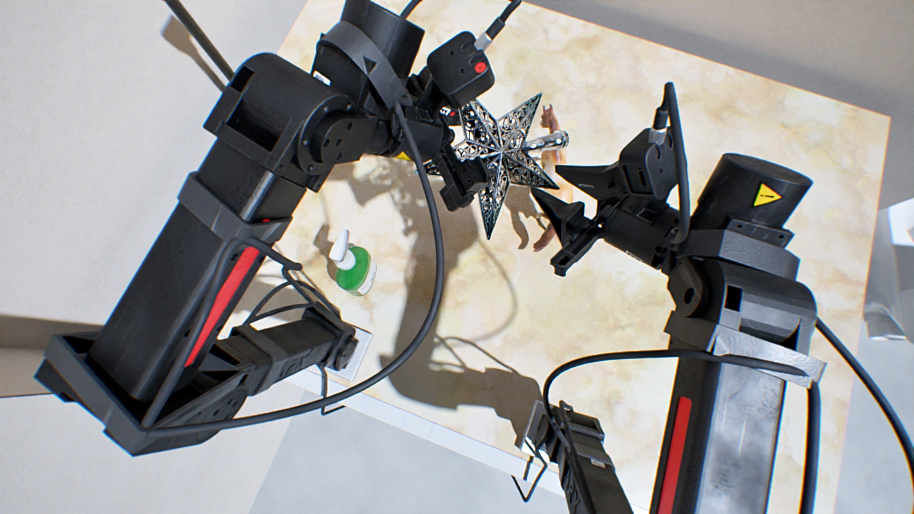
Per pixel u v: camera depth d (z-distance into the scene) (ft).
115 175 2.344
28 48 1.767
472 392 2.318
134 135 2.368
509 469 2.231
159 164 2.596
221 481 3.716
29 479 1.849
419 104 1.198
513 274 2.485
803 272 2.499
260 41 3.049
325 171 0.977
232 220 0.820
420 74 1.441
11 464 1.742
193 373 0.985
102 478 2.281
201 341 0.946
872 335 4.629
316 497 4.720
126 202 2.471
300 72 0.870
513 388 2.324
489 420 2.282
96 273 2.449
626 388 2.328
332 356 1.905
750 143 2.710
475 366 2.353
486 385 2.328
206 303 0.798
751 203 0.958
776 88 2.814
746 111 2.769
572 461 1.456
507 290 2.461
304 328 1.721
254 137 0.896
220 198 0.851
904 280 4.037
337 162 0.952
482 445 2.260
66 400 0.886
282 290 2.453
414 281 2.471
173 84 2.490
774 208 0.948
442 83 1.120
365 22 0.935
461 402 2.304
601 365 2.358
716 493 0.822
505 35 2.907
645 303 2.447
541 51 2.876
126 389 0.857
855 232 2.564
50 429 1.861
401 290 2.457
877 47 2.541
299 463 4.807
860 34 2.508
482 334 2.397
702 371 0.887
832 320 2.429
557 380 2.336
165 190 2.711
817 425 0.795
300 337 1.626
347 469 4.794
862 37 2.520
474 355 2.368
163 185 2.682
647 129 1.071
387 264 2.496
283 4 3.141
